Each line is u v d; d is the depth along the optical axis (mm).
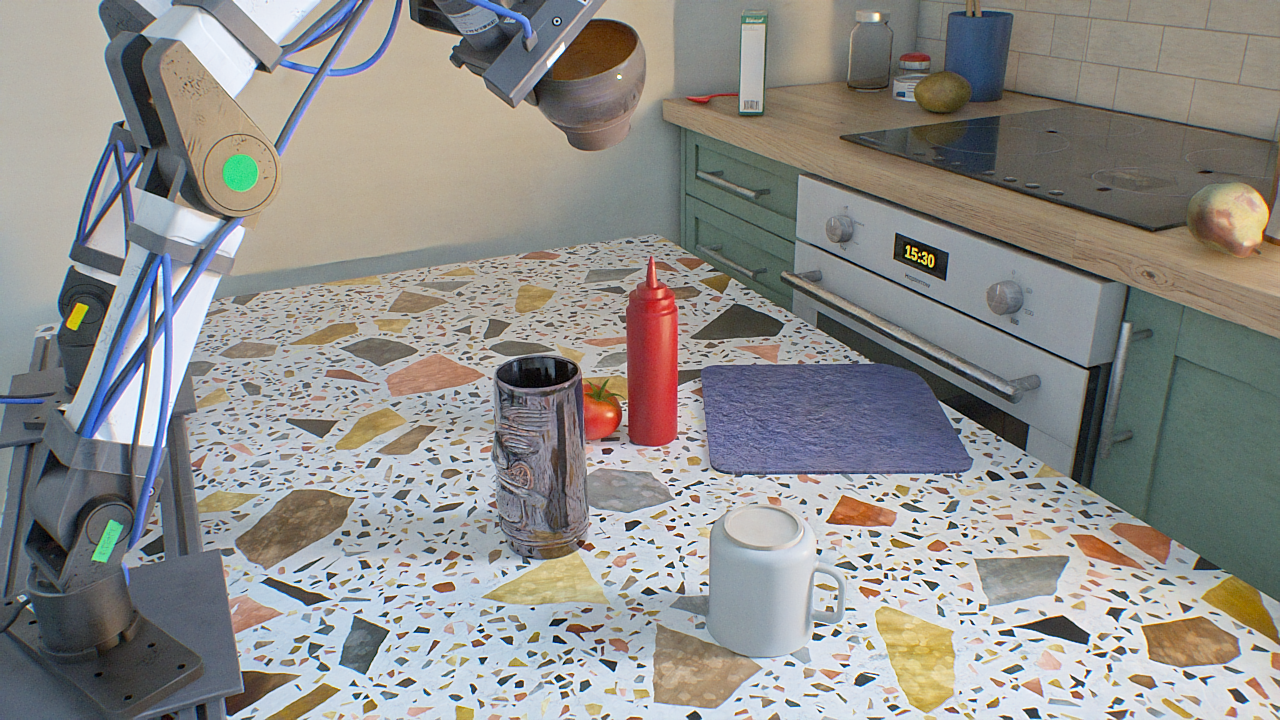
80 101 1615
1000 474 1081
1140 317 1183
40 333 1487
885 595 897
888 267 1504
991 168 1450
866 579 918
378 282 1665
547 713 773
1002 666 812
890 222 1481
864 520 1005
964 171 1437
